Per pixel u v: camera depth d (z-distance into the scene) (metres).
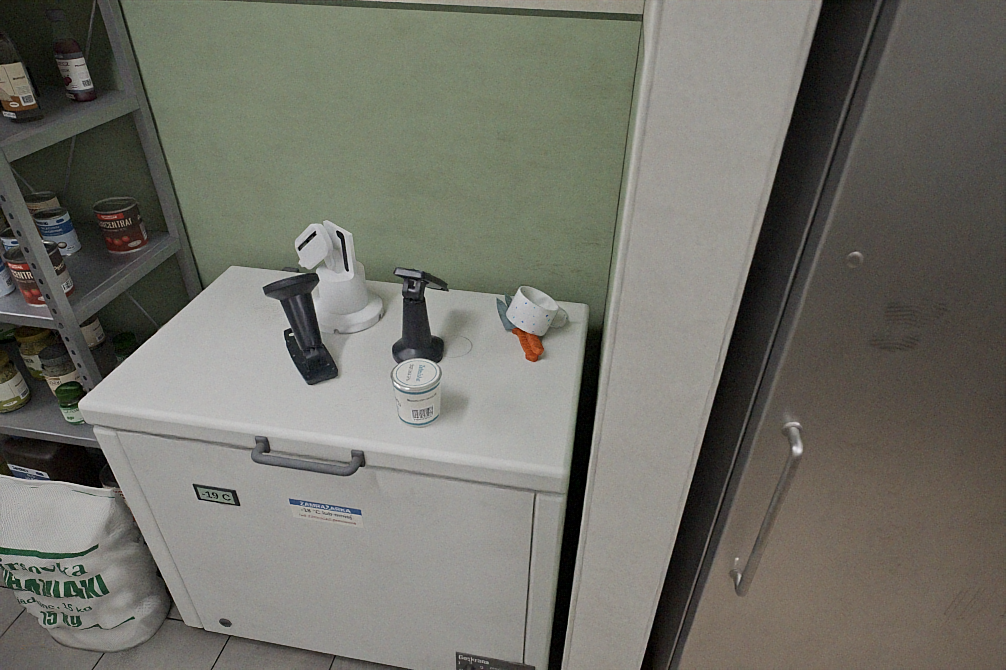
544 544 1.275
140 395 1.292
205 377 1.344
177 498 1.405
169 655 1.707
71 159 1.690
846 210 0.718
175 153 1.653
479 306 1.601
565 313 1.508
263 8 1.411
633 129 1.068
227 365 1.379
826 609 1.109
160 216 1.773
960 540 0.966
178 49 1.496
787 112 0.597
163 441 1.300
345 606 1.537
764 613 1.144
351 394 1.309
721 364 0.767
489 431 1.227
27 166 1.756
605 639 1.129
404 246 1.692
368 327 1.507
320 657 1.712
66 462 1.828
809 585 1.081
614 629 1.107
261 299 1.606
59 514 1.498
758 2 0.548
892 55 0.626
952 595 1.035
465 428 1.232
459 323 1.535
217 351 1.421
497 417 1.260
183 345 1.436
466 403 1.293
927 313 0.770
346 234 1.403
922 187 0.690
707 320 0.732
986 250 0.716
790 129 0.918
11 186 1.238
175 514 1.441
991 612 1.042
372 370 1.376
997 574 0.992
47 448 1.803
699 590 1.171
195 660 1.698
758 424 0.914
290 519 1.376
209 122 1.588
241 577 1.544
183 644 1.733
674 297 0.723
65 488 1.513
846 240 0.737
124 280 1.566
